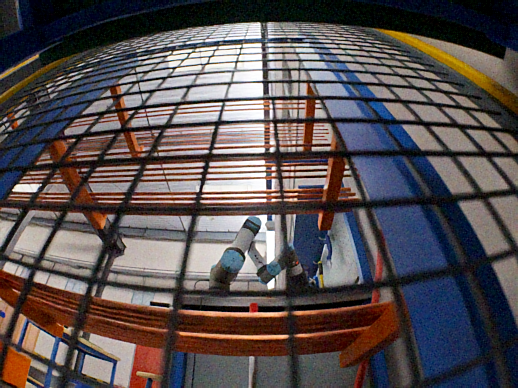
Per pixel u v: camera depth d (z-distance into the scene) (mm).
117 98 296
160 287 103
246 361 717
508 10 186
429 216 231
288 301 102
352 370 663
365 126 397
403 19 258
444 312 178
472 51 358
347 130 494
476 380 107
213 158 179
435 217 229
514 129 225
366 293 817
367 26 270
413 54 464
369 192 391
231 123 217
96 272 111
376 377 602
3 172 186
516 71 256
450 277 179
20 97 420
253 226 1115
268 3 258
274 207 139
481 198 137
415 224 251
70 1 228
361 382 475
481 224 379
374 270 931
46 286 351
